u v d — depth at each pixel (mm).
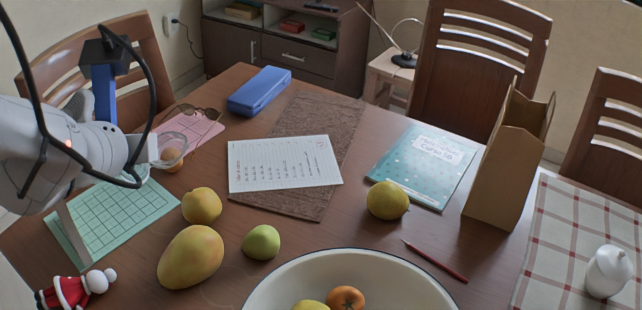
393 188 754
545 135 671
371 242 736
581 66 1798
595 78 899
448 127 1461
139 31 984
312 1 2070
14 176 287
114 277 612
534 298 633
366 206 804
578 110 1919
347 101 1083
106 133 445
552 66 1888
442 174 873
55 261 643
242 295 637
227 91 1105
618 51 1642
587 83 1821
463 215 793
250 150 910
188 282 611
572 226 766
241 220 762
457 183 853
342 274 637
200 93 1093
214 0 2394
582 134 947
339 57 2072
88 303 589
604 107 914
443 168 888
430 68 1362
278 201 799
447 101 1419
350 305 573
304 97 1087
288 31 2166
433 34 1310
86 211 742
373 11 2264
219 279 658
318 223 766
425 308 590
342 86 2237
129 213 749
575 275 668
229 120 1003
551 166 2116
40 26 1529
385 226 766
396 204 748
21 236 674
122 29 957
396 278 623
